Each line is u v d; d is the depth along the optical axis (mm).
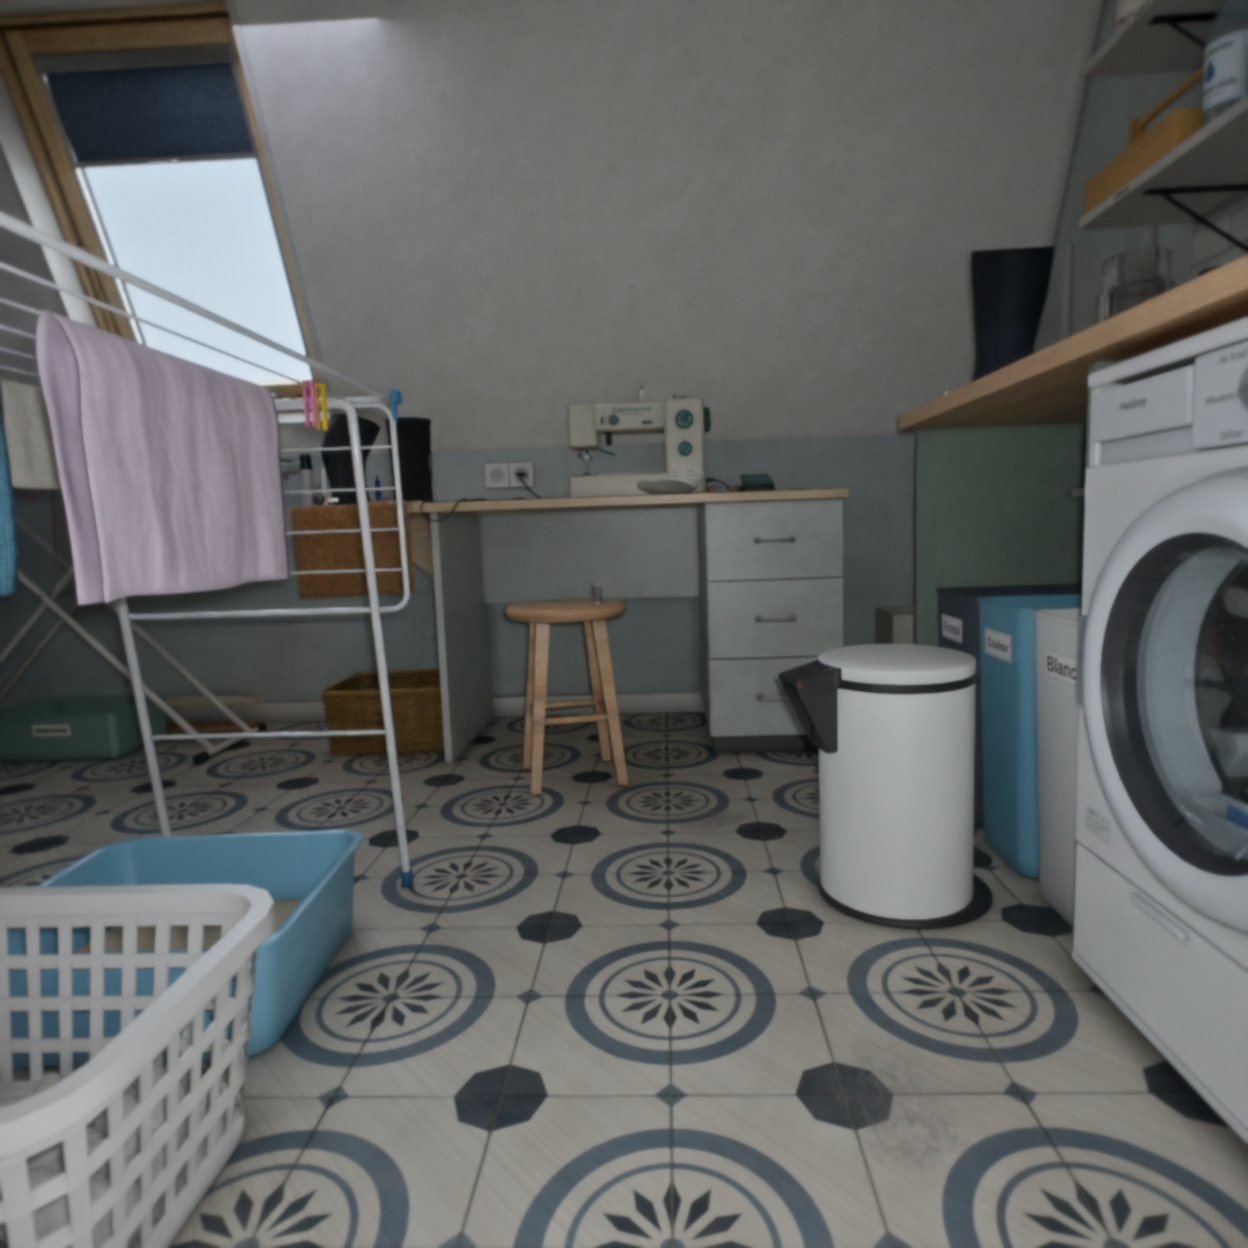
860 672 1284
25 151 2420
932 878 1295
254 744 2615
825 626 2226
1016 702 1446
